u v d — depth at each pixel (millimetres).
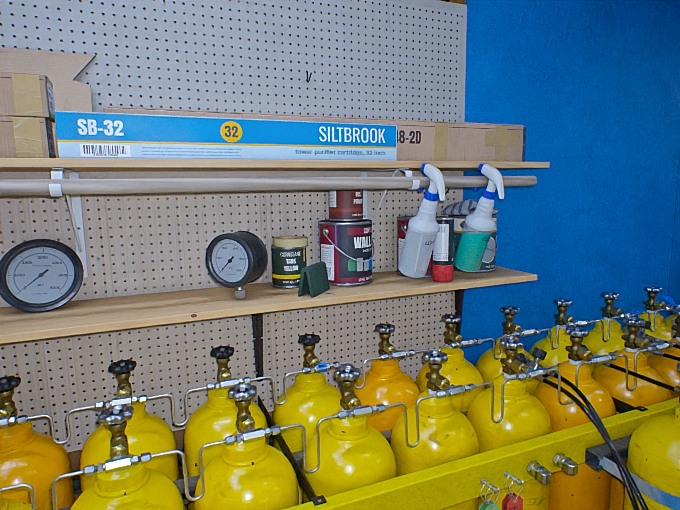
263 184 1127
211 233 1413
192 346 1433
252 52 1393
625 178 2070
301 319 1560
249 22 1379
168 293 1360
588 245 2034
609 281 2114
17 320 1102
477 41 1689
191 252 1397
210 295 1327
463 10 1650
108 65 1337
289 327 1547
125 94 1279
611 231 2078
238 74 1386
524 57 1778
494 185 1360
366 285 1428
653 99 2076
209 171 1380
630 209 2108
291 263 1393
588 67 1907
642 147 2087
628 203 2098
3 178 1197
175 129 1084
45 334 1024
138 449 1163
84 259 1287
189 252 1395
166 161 1075
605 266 2091
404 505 1065
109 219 1305
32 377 1278
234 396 1019
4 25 1159
